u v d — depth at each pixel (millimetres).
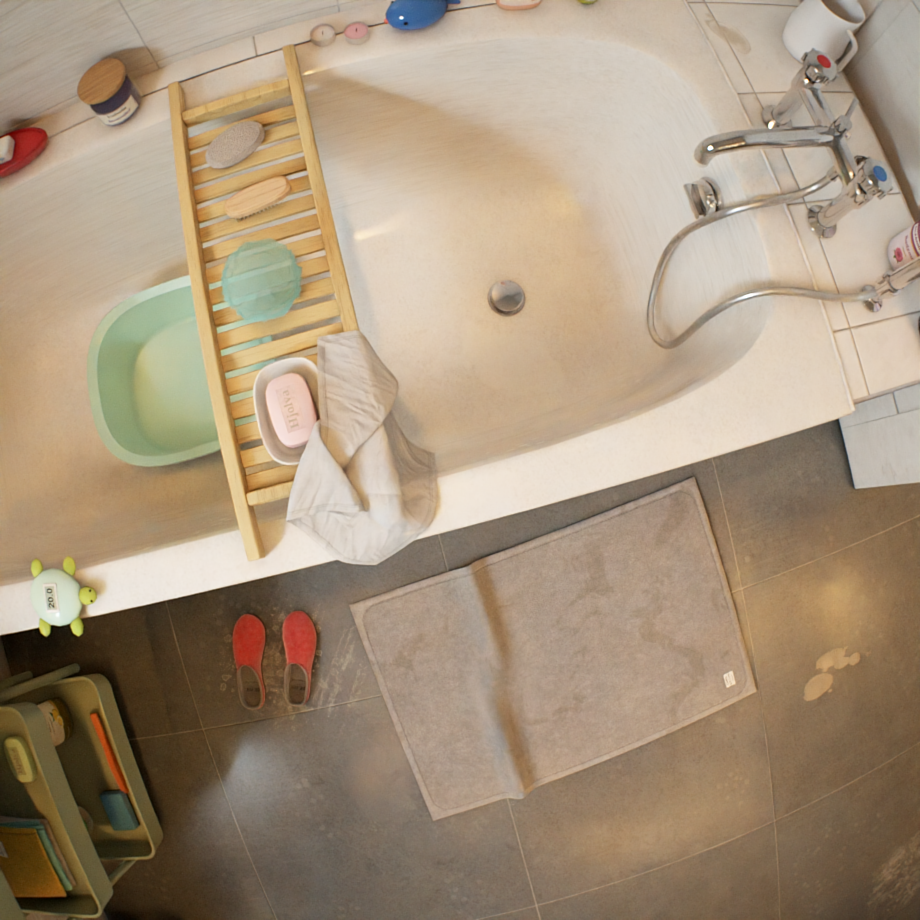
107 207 1117
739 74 973
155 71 972
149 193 1126
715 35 980
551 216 1376
